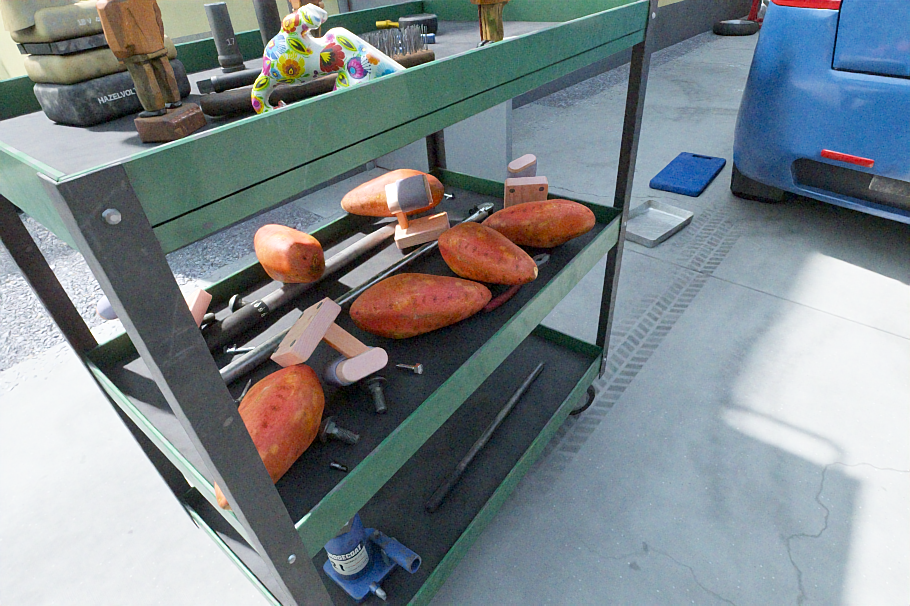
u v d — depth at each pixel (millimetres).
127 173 242
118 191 238
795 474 1017
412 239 874
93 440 1225
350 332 714
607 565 898
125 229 246
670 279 1625
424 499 860
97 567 954
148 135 379
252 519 382
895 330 1348
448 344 678
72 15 413
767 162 1642
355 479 482
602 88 3741
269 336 720
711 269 1656
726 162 2402
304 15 349
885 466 1013
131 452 1187
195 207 274
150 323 271
